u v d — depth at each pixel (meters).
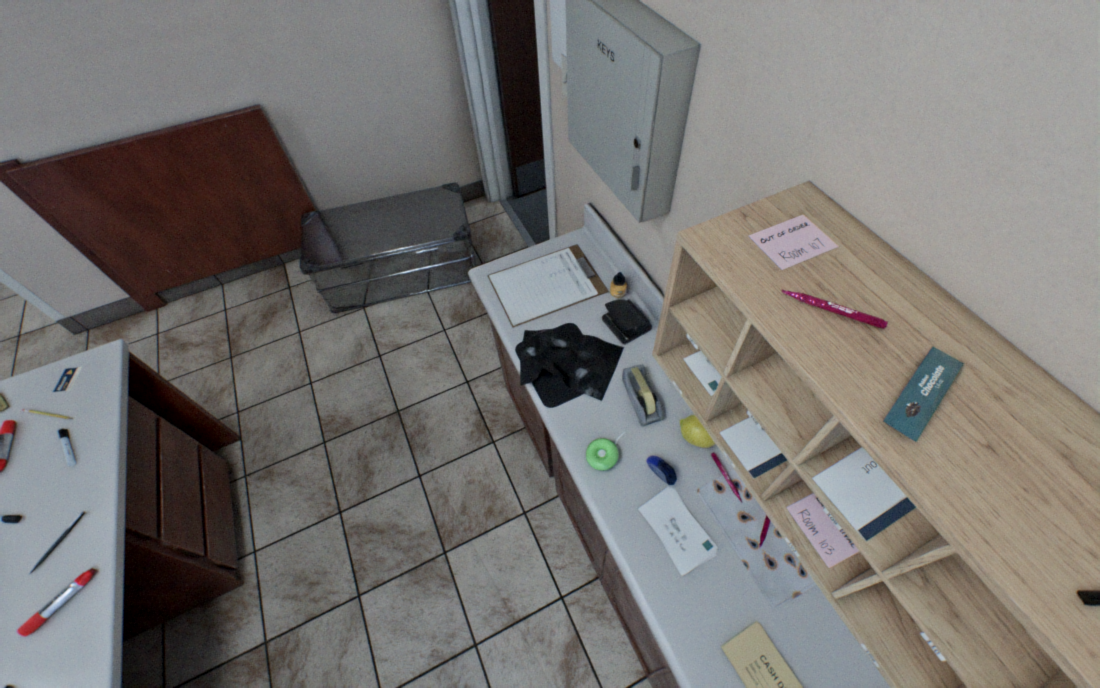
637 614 1.358
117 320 2.707
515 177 3.012
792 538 0.809
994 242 0.605
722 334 0.851
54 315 2.545
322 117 2.424
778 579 1.092
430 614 1.841
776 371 0.806
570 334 1.478
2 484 1.395
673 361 1.008
